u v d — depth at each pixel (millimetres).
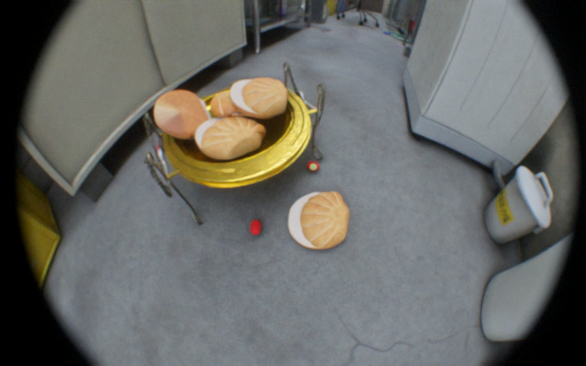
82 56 225
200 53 660
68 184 281
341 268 371
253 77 851
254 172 317
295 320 302
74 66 214
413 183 514
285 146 356
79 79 249
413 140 633
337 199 427
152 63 486
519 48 196
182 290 314
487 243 382
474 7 211
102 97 352
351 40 1440
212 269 353
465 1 223
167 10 403
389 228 428
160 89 570
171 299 296
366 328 289
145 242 364
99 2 176
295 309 317
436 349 230
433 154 597
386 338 270
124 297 267
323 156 558
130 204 420
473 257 363
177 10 439
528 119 303
